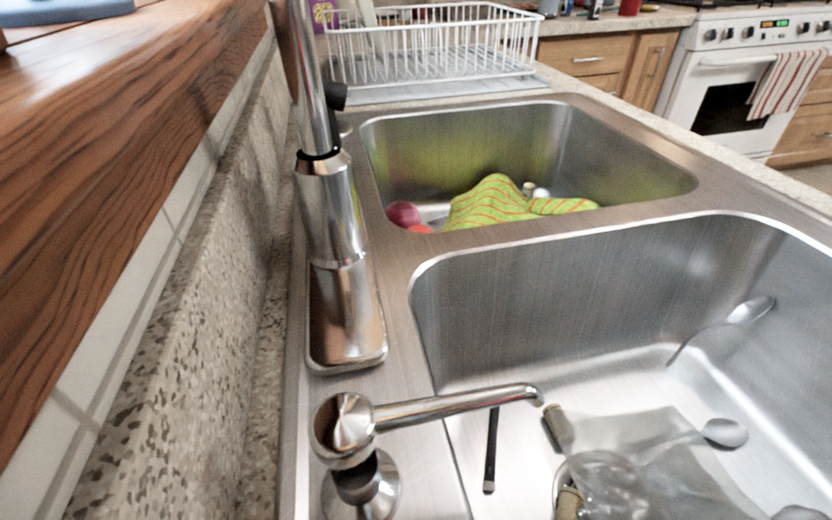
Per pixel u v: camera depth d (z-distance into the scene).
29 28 0.157
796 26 1.636
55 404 0.114
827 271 0.350
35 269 0.108
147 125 0.110
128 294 0.157
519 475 0.381
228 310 0.231
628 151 0.569
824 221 0.383
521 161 0.775
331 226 0.305
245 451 0.221
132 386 0.143
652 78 1.660
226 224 0.252
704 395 0.444
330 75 0.889
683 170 0.484
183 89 0.142
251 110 0.401
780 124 1.934
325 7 1.378
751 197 0.423
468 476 0.381
